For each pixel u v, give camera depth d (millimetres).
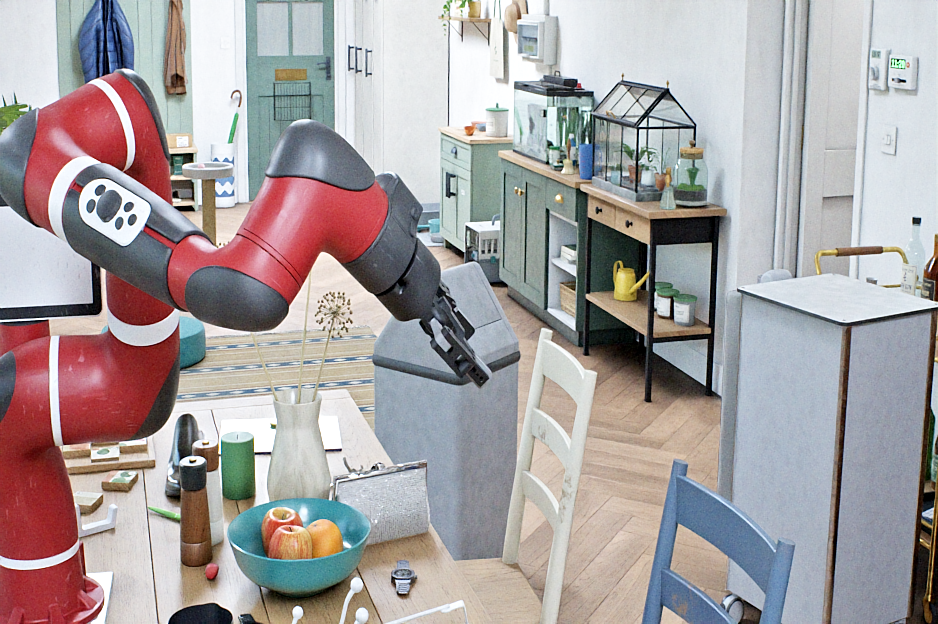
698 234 5796
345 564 1986
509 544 2942
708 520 2001
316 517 2170
